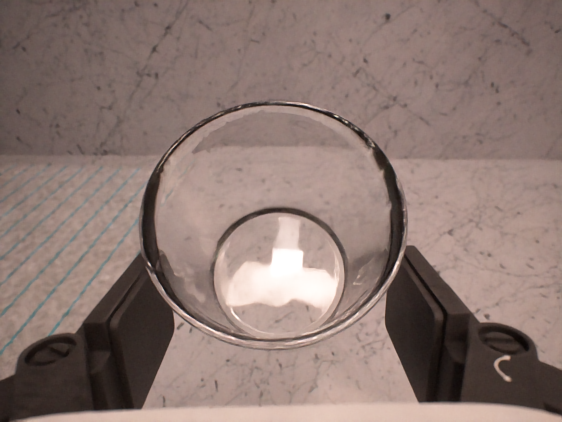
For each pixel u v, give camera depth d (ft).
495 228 1.681
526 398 0.210
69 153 2.503
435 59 1.926
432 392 0.303
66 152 2.501
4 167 2.379
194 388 1.125
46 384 0.229
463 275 1.454
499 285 1.404
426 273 0.330
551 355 1.162
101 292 1.448
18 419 0.205
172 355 1.221
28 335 1.297
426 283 0.314
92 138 2.417
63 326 1.322
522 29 1.809
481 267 1.485
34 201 2.024
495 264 1.495
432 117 2.099
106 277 1.515
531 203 1.826
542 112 2.020
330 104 2.119
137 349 0.317
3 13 2.032
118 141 2.409
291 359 1.189
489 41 1.853
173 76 2.126
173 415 0.178
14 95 2.303
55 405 0.214
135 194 2.037
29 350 0.260
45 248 1.687
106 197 2.025
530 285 1.398
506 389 0.216
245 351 1.221
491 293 1.374
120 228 1.786
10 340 1.283
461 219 1.746
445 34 1.856
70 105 2.300
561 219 1.713
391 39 1.895
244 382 1.133
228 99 2.168
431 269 0.336
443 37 1.865
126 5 1.940
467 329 0.278
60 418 0.179
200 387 1.126
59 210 1.939
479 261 1.513
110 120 2.329
